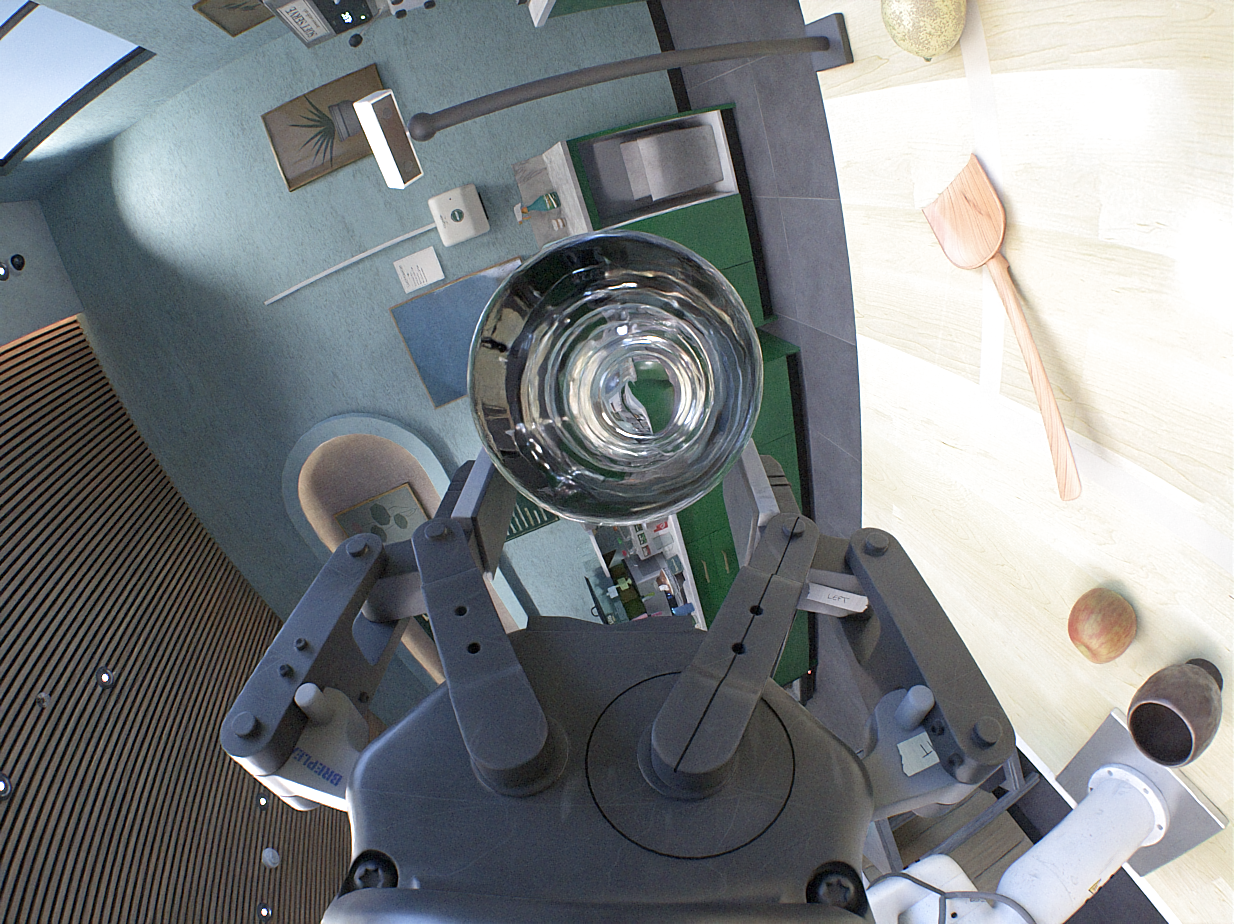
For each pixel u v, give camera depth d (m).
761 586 0.089
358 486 2.707
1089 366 0.329
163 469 2.271
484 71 1.956
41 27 0.584
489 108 0.387
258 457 2.447
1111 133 0.221
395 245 2.220
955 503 0.581
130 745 1.345
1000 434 0.467
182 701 1.776
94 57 0.912
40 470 1.373
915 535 0.694
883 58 0.386
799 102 1.560
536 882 0.052
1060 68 0.230
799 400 2.592
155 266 1.833
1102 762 0.373
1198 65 0.131
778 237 2.148
